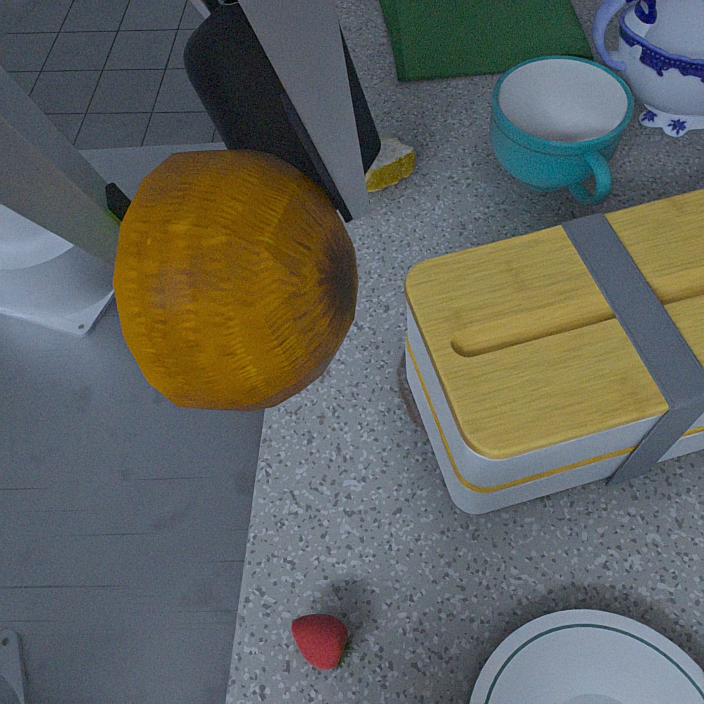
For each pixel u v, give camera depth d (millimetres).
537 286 303
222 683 425
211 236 114
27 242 525
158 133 1863
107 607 454
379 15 579
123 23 2151
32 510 493
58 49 2099
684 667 294
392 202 464
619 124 402
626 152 475
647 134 483
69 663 437
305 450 371
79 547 477
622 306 293
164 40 2089
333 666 300
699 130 482
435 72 526
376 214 459
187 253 114
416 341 322
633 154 474
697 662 305
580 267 307
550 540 337
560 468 309
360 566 337
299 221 121
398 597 328
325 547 343
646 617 316
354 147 126
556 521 342
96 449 516
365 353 402
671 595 320
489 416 271
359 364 398
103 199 123
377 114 513
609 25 552
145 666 433
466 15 562
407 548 340
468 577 331
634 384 275
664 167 466
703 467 352
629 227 318
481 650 313
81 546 477
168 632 443
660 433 292
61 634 446
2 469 512
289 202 122
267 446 374
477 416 271
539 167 416
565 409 271
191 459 507
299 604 329
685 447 336
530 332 296
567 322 298
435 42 544
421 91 524
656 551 331
